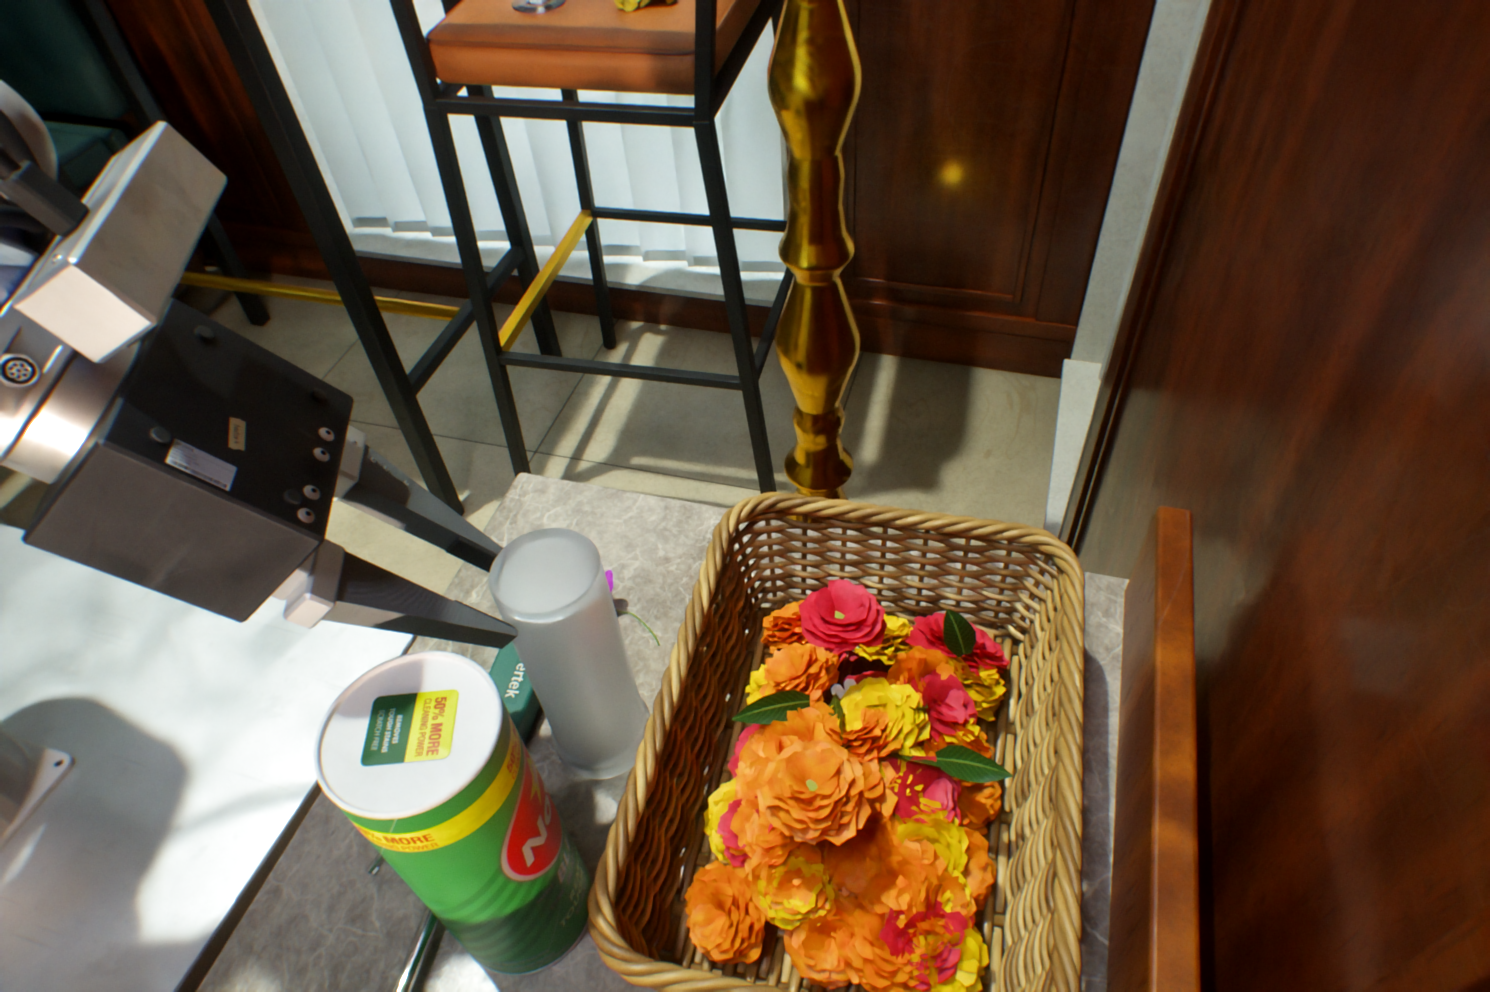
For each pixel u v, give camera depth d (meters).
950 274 1.967
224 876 0.600
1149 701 0.448
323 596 0.342
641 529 0.631
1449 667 0.270
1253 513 0.490
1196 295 0.754
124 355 0.313
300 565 0.339
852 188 1.877
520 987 0.443
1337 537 0.371
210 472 0.311
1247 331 0.570
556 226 2.218
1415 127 0.367
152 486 0.302
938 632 0.521
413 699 0.345
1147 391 0.920
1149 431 0.866
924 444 1.953
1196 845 0.393
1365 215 0.404
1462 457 0.284
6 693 0.702
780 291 1.707
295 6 1.998
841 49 0.783
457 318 1.777
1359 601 0.339
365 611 0.360
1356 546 0.351
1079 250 1.837
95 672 0.711
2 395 0.282
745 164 1.976
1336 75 0.483
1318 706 0.359
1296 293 0.483
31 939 0.580
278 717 0.677
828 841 0.428
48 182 0.261
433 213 2.295
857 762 0.406
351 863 0.487
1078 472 1.364
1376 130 0.410
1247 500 0.506
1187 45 1.451
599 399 2.098
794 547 0.549
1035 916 0.406
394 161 2.226
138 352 0.319
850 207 1.909
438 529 0.419
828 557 0.548
